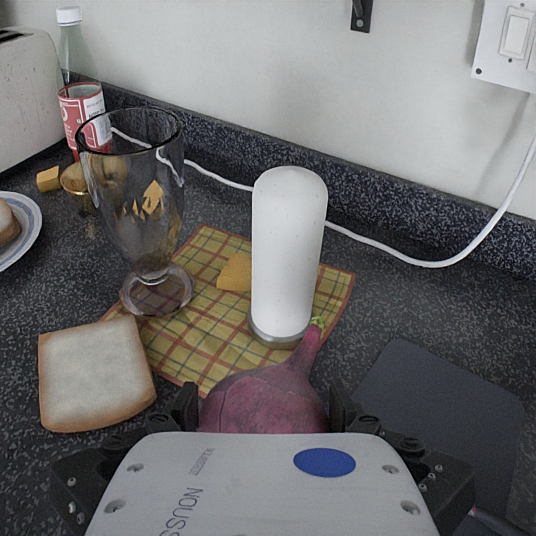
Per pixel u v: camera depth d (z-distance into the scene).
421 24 0.384
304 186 0.273
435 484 0.114
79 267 0.408
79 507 0.104
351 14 0.418
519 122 0.364
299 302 0.311
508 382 0.292
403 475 0.102
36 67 0.552
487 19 0.313
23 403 0.266
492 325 0.348
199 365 0.316
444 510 0.103
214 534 0.077
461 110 0.394
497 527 0.196
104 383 0.281
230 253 0.442
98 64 0.709
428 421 0.265
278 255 0.283
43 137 0.590
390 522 0.082
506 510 0.209
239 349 0.333
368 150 0.475
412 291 0.394
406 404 0.280
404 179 0.457
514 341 0.329
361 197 0.486
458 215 0.422
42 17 0.766
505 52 0.312
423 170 0.444
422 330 0.350
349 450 0.118
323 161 0.497
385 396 0.287
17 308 0.349
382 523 0.081
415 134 0.434
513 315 0.356
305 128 0.513
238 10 0.498
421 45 0.393
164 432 0.132
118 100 0.687
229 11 0.506
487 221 0.405
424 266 0.415
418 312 0.369
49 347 0.304
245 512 0.084
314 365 0.320
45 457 0.233
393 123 0.444
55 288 0.378
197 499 0.089
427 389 0.290
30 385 0.280
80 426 0.248
